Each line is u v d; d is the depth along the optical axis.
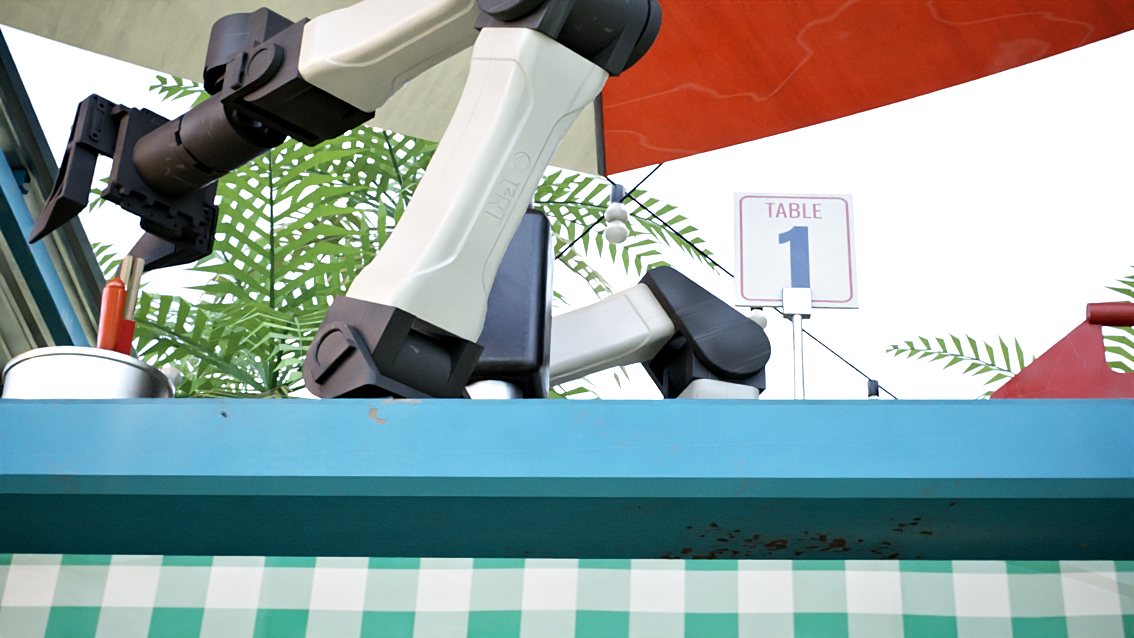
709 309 1.638
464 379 1.145
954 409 0.488
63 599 0.984
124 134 1.448
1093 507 0.482
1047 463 0.478
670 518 0.496
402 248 1.146
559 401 0.499
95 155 1.450
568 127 1.168
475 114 1.159
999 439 0.483
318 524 0.507
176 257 1.487
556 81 1.154
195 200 1.470
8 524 0.515
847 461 0.482
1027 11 2.551
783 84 2.723
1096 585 0.954
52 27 2.628
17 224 4.378
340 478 0.489
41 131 4.346
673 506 0.489
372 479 0.488
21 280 4.813
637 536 0.507
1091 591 0.952
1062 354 1.116
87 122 1.448
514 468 0.487
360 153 23.752
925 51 2.627
